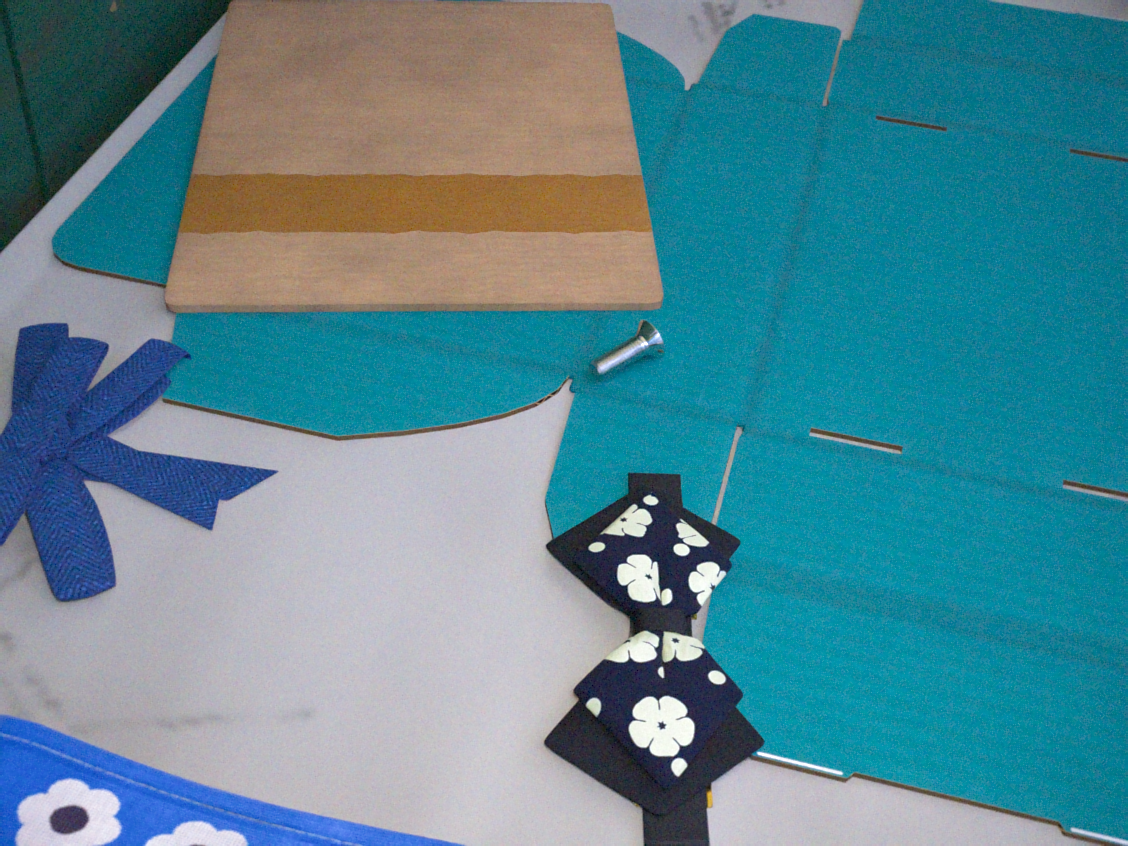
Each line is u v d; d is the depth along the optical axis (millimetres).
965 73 821
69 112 761
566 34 825
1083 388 626
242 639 512
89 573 518
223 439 585
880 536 557
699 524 549
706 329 644
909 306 662
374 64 792
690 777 469
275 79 776
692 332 642
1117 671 515
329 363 617
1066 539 560
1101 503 576
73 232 676
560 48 813
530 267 665
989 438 600
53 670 499
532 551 548
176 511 552
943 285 675
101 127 795
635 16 859
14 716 437
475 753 482
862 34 849
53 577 515
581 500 564
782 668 509
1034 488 580
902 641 520
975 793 475
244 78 775
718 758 474
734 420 602
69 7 741
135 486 560
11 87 705
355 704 494
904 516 566
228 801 421
